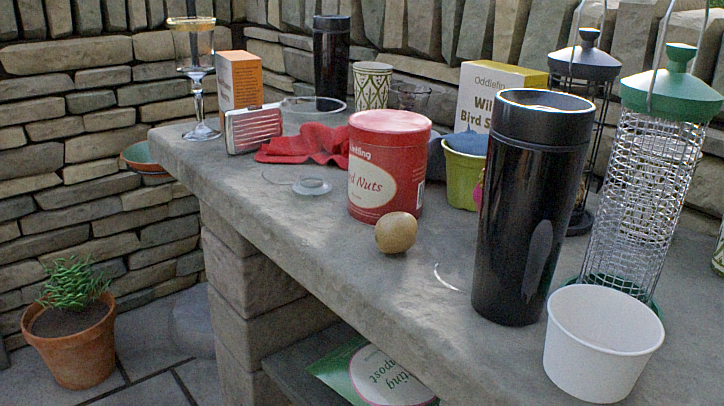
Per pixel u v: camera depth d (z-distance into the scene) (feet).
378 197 2.006
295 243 1.965
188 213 5.691
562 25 2.544
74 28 4.383
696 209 2.295
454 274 1.763
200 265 5.920
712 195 2.151
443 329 1.490
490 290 1.478
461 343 1.435
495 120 1.312
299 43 4.368
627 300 1.340
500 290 1.455
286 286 3.383
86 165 4.705
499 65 2.478
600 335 1.412
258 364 3.495
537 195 1.288
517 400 1.256
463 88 2.557
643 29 2.206
